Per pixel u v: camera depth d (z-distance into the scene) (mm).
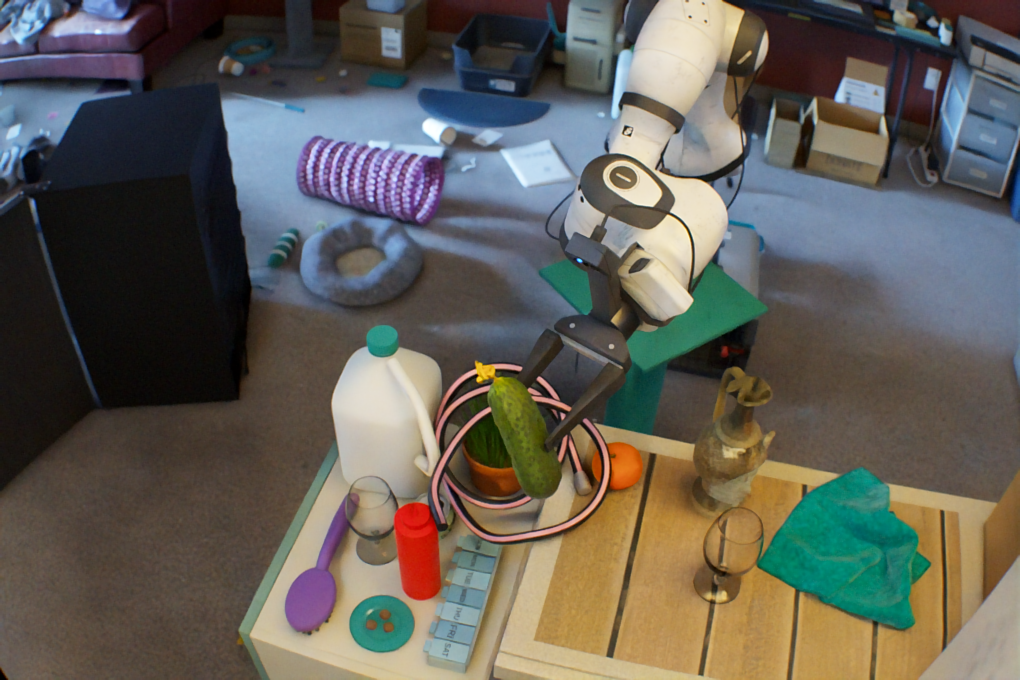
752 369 2722
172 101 2244
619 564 1108
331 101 3902
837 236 3298
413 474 1251
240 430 2433
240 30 4552
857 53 3818
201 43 4429
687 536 1144
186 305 2228
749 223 3321
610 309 927
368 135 3675
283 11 4450
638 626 1040
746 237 2749
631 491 1198
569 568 1101
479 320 2831
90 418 2418
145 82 3904
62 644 1836
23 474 2228
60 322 2176
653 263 898
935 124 3921
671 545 1133
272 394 2544
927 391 2679
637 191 966
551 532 1118
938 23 3340
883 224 3390
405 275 2831
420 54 4284
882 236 3324
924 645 1008
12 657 1742
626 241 988
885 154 3840
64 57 3832
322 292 2803
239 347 2647
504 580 1197
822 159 3600
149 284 2161
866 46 3779
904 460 2456
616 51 3923
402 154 3113
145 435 2390
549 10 3932
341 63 4211
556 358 2718
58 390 2256
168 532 2150
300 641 1102
